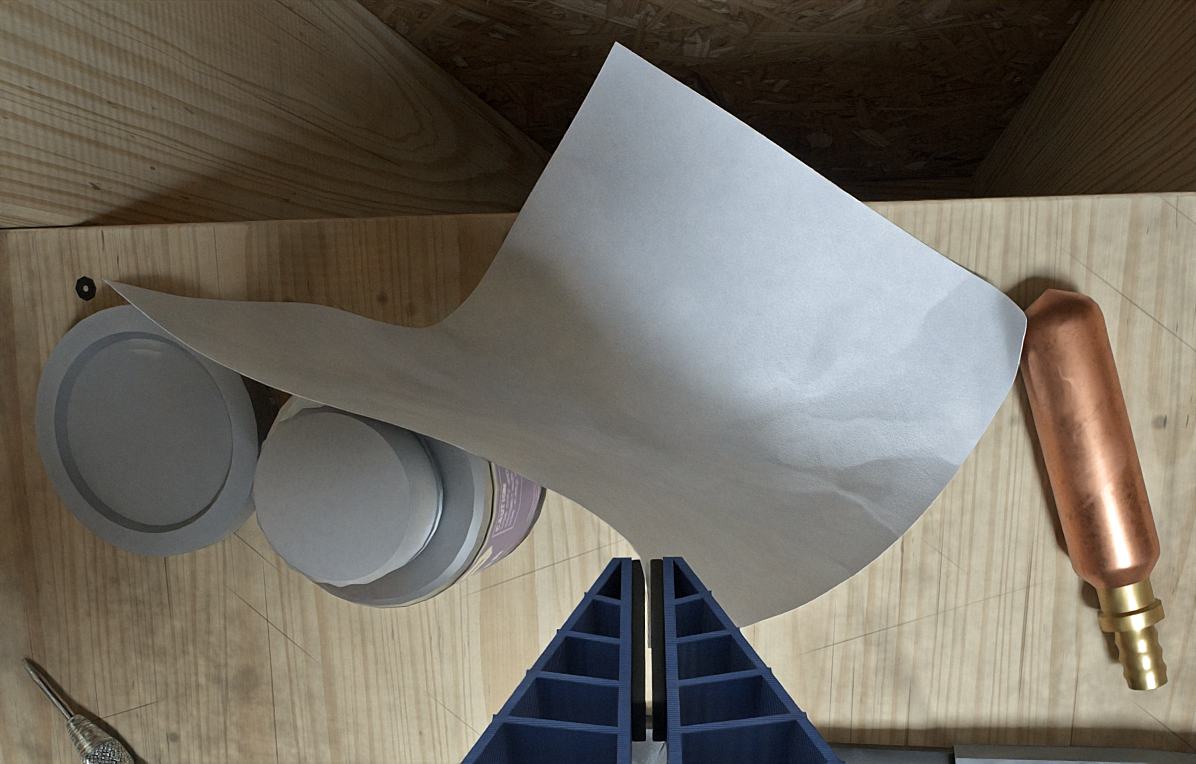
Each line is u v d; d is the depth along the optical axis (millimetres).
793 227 303
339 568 264
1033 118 705
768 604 208
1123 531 282
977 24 590
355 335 270
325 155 518
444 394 262
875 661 326
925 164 979
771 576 222
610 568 167
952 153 931
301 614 361
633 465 253
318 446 258
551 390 300
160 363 320
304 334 254
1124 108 477
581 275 315
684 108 303
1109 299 292
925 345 301
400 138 605
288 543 265
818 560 243
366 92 560
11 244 352
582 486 182
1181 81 398
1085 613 311
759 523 251
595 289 314
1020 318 281
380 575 270
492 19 581
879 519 272
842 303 304
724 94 735
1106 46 515
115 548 369
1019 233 293
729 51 638
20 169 326
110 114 365
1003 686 320
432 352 295
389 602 288
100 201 362
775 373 305
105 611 376
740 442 291
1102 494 282
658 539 193
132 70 375
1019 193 747
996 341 291
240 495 321
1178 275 287
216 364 313
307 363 236
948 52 641
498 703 354
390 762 366
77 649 381
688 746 138
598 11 568
